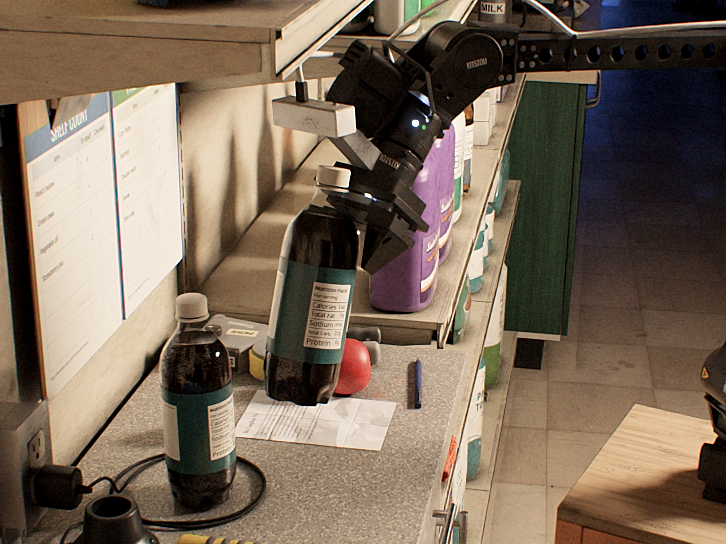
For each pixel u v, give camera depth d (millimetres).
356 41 1240
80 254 1378
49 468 1234
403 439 1513
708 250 4858
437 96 1223
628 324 4176
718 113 6901
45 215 1281
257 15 1025
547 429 3486
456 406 1629
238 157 2054
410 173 1247
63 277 1338
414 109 1247
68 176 1331
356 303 1823
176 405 1310
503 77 1251
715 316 4253
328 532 1323
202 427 1315
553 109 3551
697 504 1554
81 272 1385
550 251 3697
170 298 1765
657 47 1315
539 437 3443
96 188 1410
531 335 3799
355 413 1570
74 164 1344
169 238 1672
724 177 5771
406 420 1558
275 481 1417
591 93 7290
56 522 1331
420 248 1759
